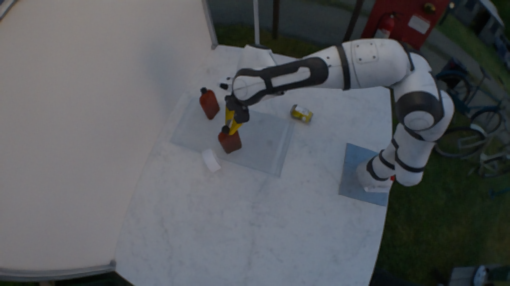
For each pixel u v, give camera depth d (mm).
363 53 301
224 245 769
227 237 782
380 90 1072
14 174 200
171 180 877
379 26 1458
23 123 224
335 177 874
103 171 622
